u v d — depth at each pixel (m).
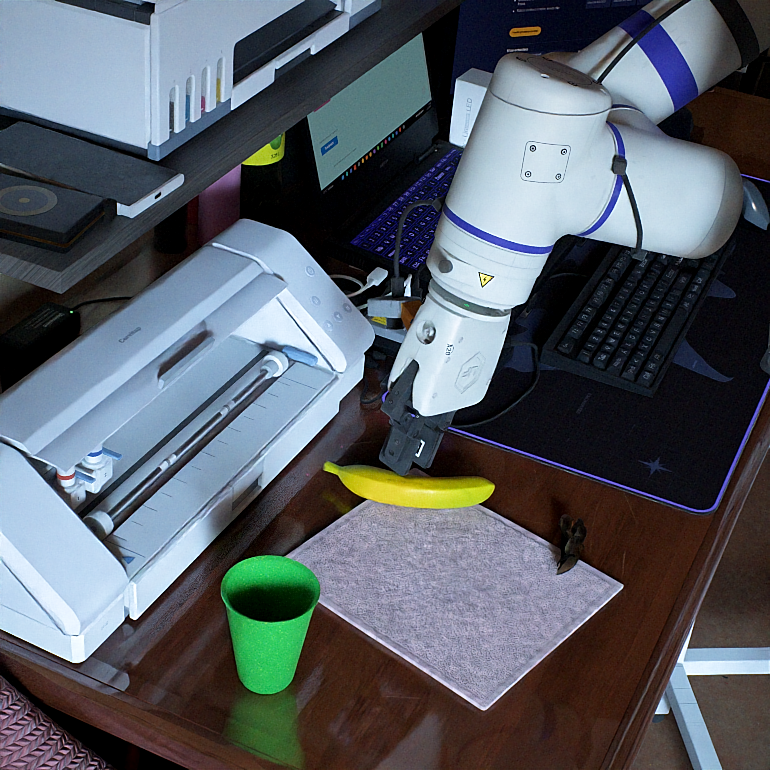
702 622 2.515
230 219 1.891
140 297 1.494
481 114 1.175
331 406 1.596
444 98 2.226
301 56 1.364
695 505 1.542
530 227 1.178
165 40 1.118
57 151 1.155
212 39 1.186
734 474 1.601
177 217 1.865
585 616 1.383
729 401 1.713
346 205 1.863
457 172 1.201
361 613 1.360
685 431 1.654
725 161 1.251
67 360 1.387
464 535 1.466
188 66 1.163
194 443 1.483
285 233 1.633
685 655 2.249
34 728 1.242
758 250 2.036
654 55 1.312
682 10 1.313
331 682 1.291
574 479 1.568
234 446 1.479
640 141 1.208
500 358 1.720
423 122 2.048
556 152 1.150
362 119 1.885
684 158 1.224
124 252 1.958
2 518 1.226
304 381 1.586
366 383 1.678
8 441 1.282
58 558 1.241
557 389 1.702
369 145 1.908
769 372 1.050
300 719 1.252
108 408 1.346
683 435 1.647
